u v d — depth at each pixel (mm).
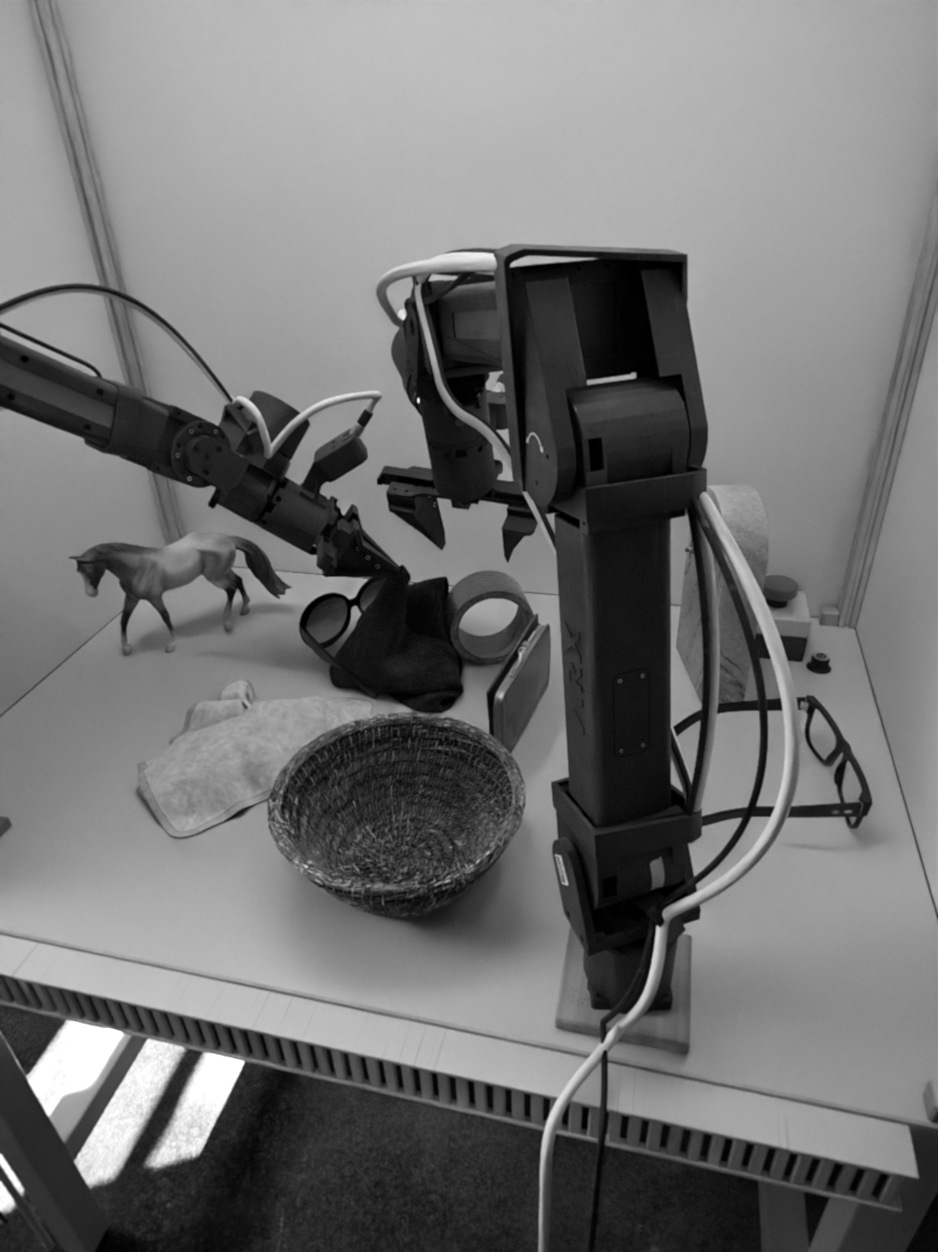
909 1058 528
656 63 742
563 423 399
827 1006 560
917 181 742
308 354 965
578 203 816
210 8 804
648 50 739
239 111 846
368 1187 1120
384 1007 572
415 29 772
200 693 899
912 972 580
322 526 816
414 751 718
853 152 742
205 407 1035
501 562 1049
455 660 895
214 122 857
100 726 855
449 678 865
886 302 797
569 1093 509
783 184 767
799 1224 873
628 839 487
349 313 928
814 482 903
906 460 820
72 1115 999
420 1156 1151
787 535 942
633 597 444
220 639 992
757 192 775
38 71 844
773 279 810
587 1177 1120
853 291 799
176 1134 1188
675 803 523
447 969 596
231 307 958
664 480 410
